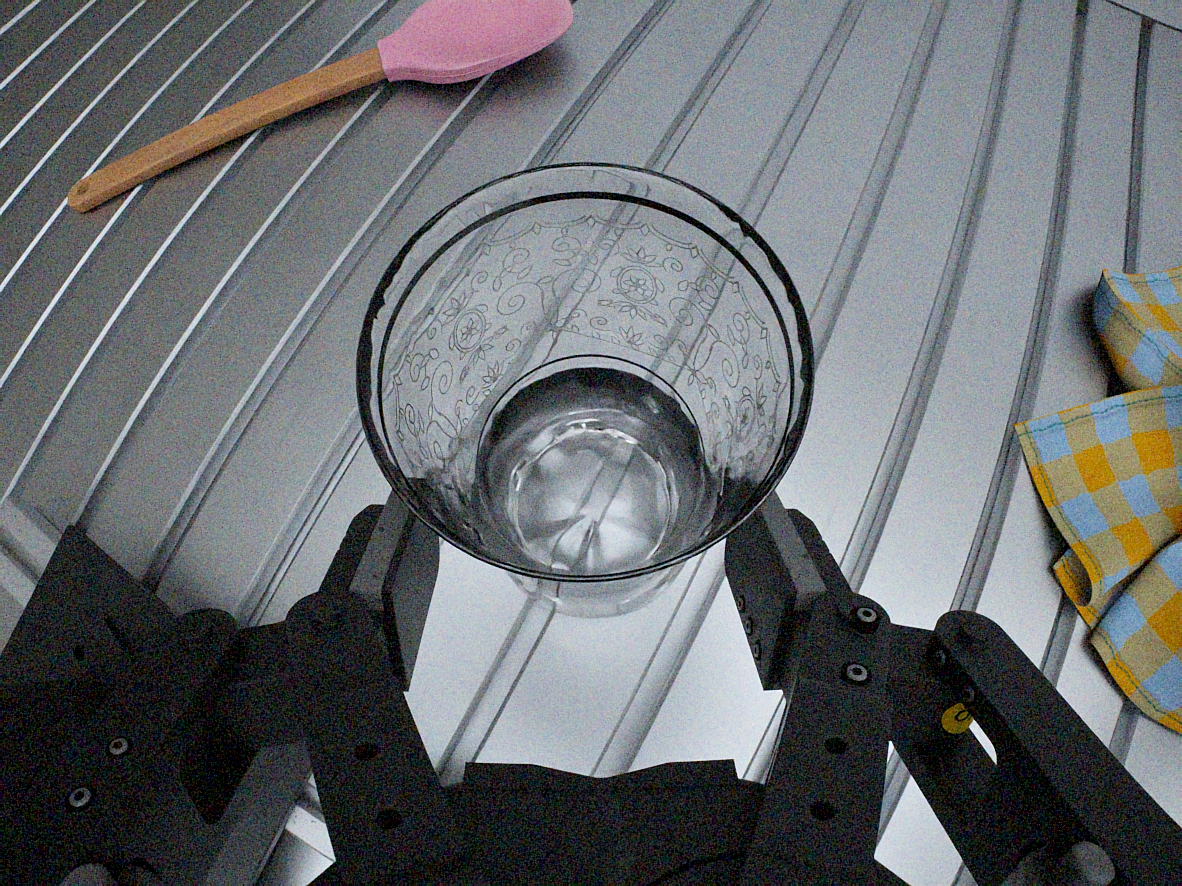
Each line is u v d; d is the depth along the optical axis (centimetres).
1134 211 29.2
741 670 22.2
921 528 23.6
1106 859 5.4
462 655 22.4
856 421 24.9
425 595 12.3
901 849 20.0
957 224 27.9
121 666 18.2
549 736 21.5
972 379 25.4
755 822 6.2
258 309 26.5
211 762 8.5
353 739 6.5
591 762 21.3
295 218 27.9
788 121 30.6
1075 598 22.3
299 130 29.6
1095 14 33.7
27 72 32.6
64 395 25.6
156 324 26.4
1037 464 24.2
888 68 30.9
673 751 21.4
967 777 8.7
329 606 8.9
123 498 24.0
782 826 5.8
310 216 27.9
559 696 22.0
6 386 26.1
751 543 12.2
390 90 31.1
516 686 22.1
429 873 5.1
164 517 23.8
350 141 30.4
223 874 16.6
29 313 26.9
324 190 28.4
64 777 5.9
